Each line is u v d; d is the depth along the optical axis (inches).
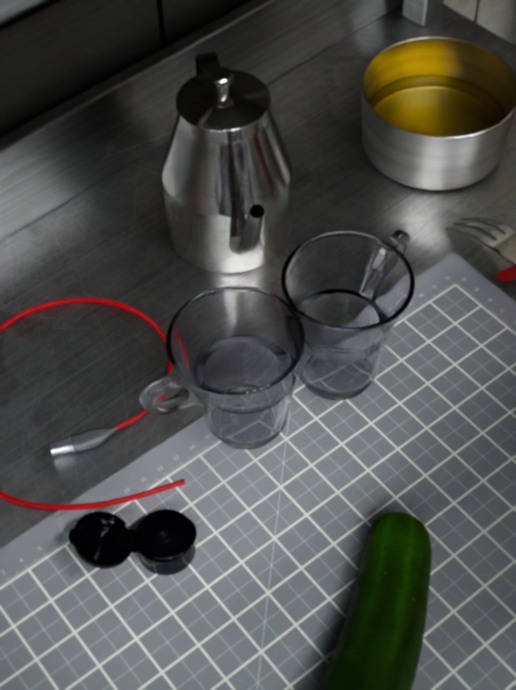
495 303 30.89
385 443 28.09
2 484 27.71
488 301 30.93
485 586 25.62
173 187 30.36
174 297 31.42
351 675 22.27
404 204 33.56
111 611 25.40
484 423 28.41
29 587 25.80
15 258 32.45
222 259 31.41
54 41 31.07
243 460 27.84
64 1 30.48
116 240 32.83
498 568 25.90
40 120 31.44
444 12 39.45
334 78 37.30
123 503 27.14
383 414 28.64
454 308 30.80
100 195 34.02
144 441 28.43
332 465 27.71
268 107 28.99
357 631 23.21
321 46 37.92
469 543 26.31
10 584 25.86
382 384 29.23
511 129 35.56
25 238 32.94
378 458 27.81
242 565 26.05
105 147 33.52
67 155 32.61
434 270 31.68
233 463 27.79
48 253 32.55
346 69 37.58
